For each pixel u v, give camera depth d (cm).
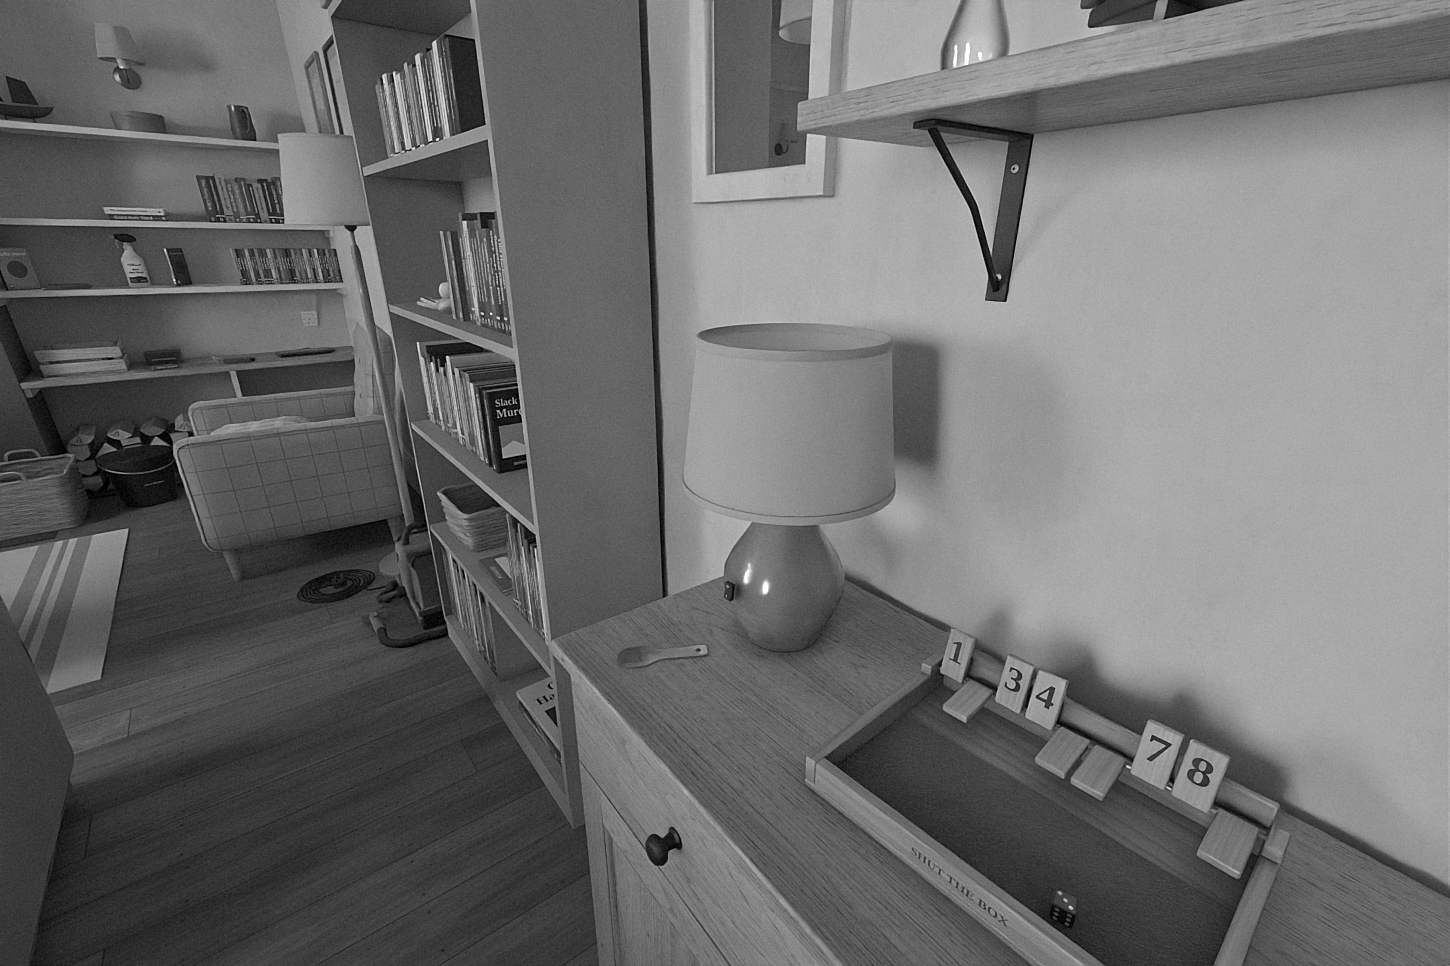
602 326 119.7
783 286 97.7
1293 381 53.7
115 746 179.1
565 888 139.7
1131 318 61.9
